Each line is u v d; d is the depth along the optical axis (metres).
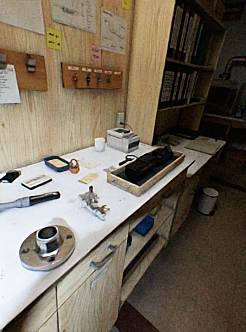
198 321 1.300
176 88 1.612
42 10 0.890
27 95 0.944
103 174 1.052
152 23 1.278
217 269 1.648
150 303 1.357
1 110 0.879
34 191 0.857
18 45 0.856
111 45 1.259
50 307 0.587
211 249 1.827
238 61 3.440
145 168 0.996
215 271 1.629
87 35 1.101
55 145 1.160
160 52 1.300
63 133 1.177
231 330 1.284
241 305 1.423
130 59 1.441
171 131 2.454
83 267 0.662
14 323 0.454
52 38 0.955
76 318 0.746
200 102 2.227
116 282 0.970
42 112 1.029
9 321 0.441
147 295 1.400
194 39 1.583
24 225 0.679
